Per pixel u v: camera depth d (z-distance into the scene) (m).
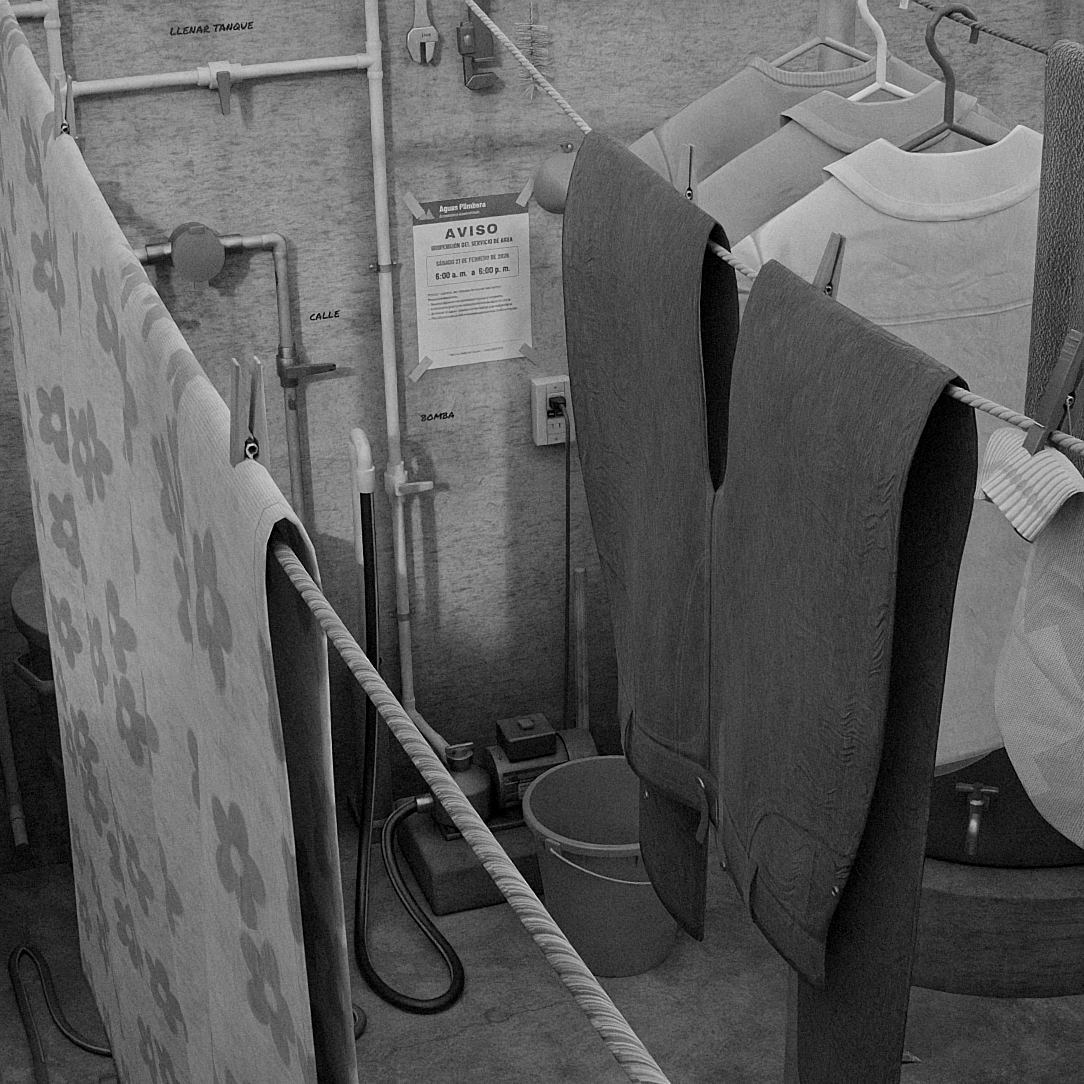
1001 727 1.033
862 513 1.107
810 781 1.234
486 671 3.879
